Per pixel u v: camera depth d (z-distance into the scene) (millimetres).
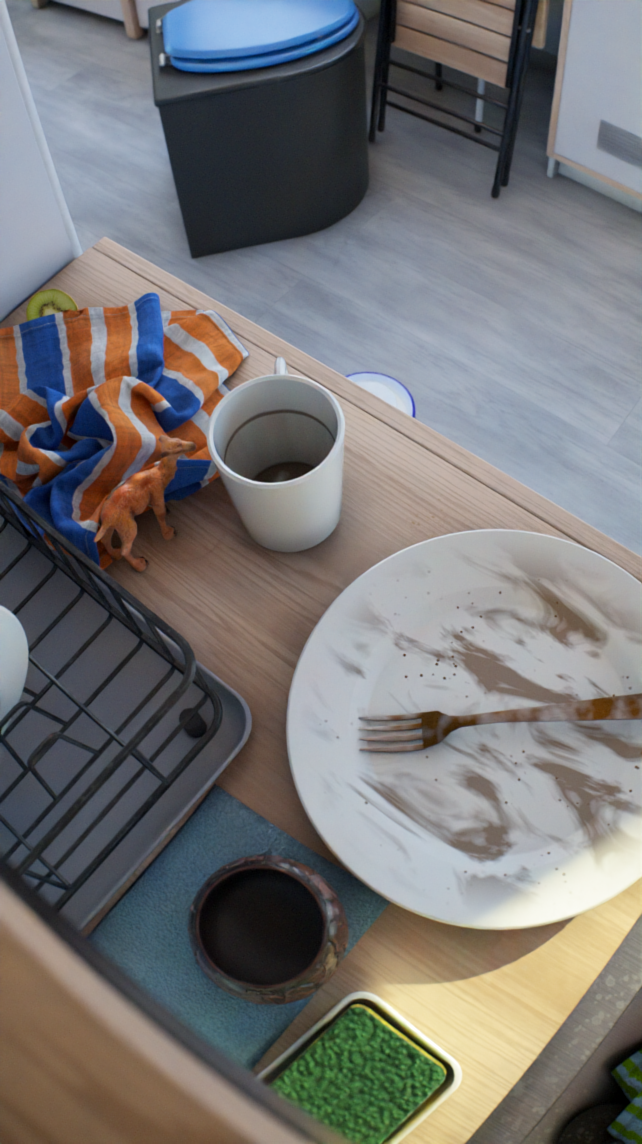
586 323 1951
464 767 534
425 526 632
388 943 480
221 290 2019
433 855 498
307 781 515
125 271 772
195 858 507
